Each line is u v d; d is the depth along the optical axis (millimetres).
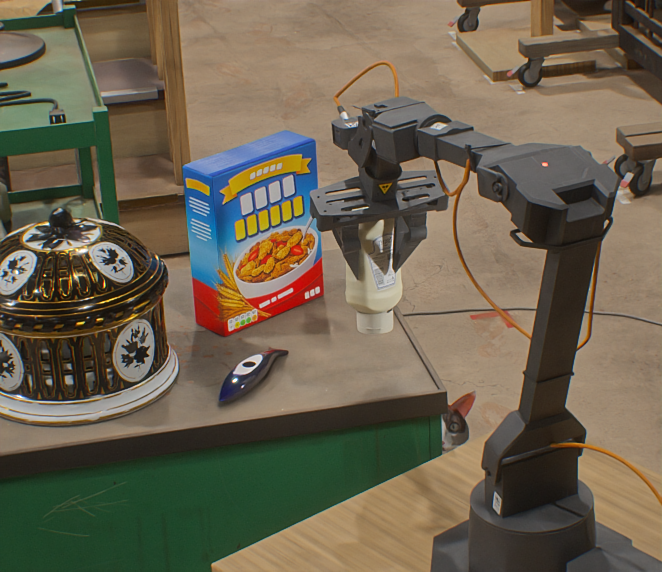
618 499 1958
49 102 3119
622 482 1989
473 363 3993
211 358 2181
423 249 4573
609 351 4015
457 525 1909
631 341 4054
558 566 1770
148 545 2075
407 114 1837
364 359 2160
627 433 3681
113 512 2048
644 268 4407
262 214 2212
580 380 3897
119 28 4904
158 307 2087
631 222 4669
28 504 2021
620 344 4043
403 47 6125
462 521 1932
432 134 1777
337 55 6078
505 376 3930
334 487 2097
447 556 1856
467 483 2002
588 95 5589
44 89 3186
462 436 3211
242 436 2037
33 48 3354
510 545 1767
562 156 1647
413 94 5675
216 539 2091
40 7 4801
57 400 2040
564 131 5307
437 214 4778
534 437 1747
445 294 4325
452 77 5810
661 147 4767
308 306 2301
